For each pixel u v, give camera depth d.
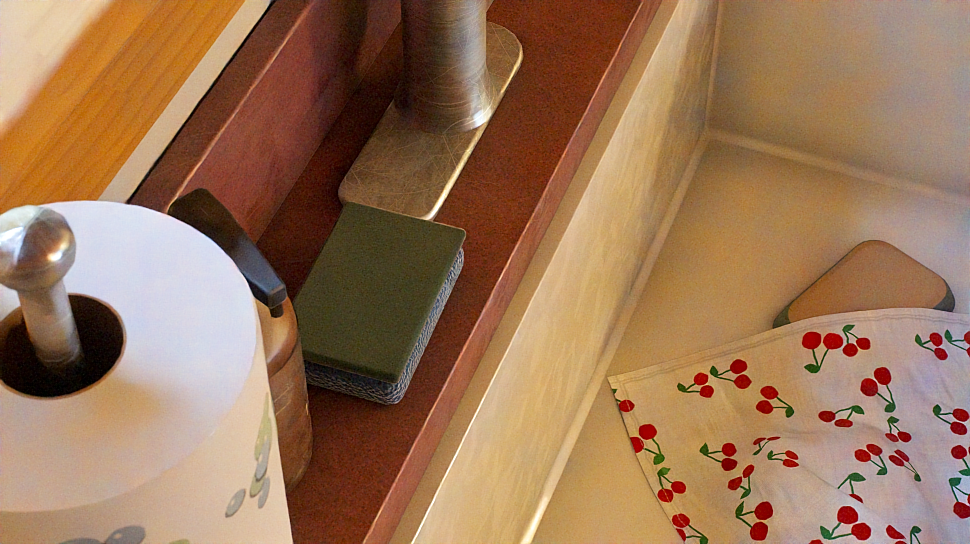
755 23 1.288
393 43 1.058
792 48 1.291
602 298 1.171
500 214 0.966
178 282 0.551
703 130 1.374
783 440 1.159
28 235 0.493
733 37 1.305
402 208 0.959
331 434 0.869
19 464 0.505
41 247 0.492
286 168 0.962
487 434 0.963
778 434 1.178
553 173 0.987
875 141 1.324
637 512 1.148
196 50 0.816
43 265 0.491
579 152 1.032
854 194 1.336
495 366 0.946
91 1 0.656
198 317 0.541
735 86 1.338
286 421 0.803
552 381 1.090
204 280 0.551
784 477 1.124
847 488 1.135
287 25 0.918
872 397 1.201
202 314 0.542
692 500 1.153
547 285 1.003
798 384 1.213
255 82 0.891
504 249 0.949
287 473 0.829
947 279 1.280
